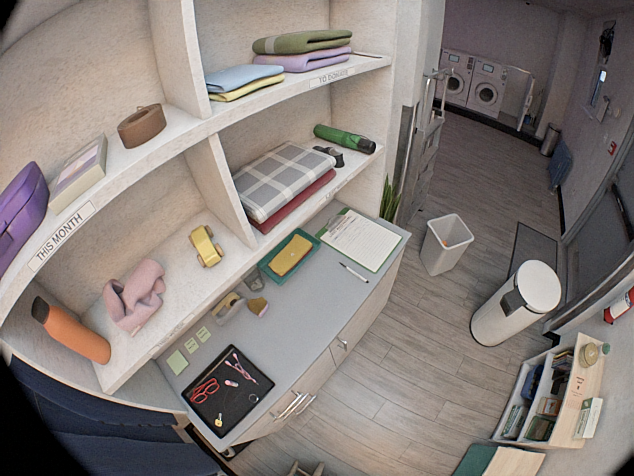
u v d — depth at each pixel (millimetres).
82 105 225
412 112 1179
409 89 1083
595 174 1617
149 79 340
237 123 596
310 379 792
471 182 2784
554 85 2991
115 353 253
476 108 4208
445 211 2410
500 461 469
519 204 2488
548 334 1258
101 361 210
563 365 768
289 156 665
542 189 2716
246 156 670
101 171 194
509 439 700
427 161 1585
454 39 4297
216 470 284
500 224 2258
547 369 846
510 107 4288
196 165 449
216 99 354
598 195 1493
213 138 325
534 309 915
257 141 683
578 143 2264
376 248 990
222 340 657
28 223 97
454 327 1498
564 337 1115
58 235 131
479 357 1289
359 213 1145
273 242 546
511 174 2949
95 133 274
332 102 885
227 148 601
